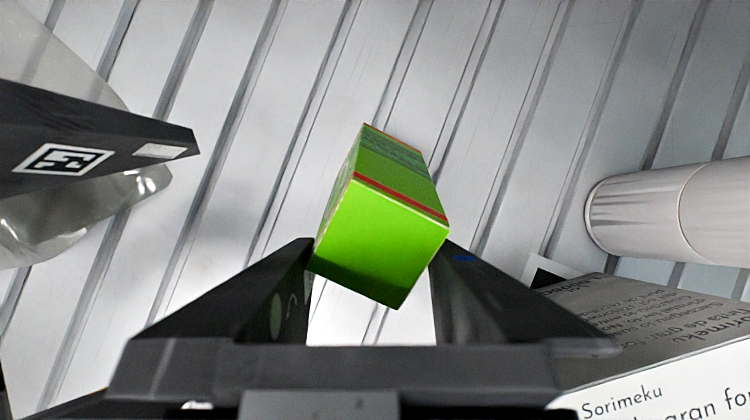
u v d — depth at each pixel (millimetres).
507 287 96
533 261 292
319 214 288
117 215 287
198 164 286
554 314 79
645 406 149
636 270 295
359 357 62
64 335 281
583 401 148
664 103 311
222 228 286
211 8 290
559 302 248
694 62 300
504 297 89
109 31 286
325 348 63
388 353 62
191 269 284
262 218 288
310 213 288
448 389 59
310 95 291
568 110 296
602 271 295
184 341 69
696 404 149
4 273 280
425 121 292
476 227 292
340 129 290
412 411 67
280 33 290
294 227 288
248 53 289
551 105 296
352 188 128
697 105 299
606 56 298
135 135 128
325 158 289
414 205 135
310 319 288
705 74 300
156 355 67
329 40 291
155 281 283
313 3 291
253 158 288
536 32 296
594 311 218
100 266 290
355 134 290
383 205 129
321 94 302
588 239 294
